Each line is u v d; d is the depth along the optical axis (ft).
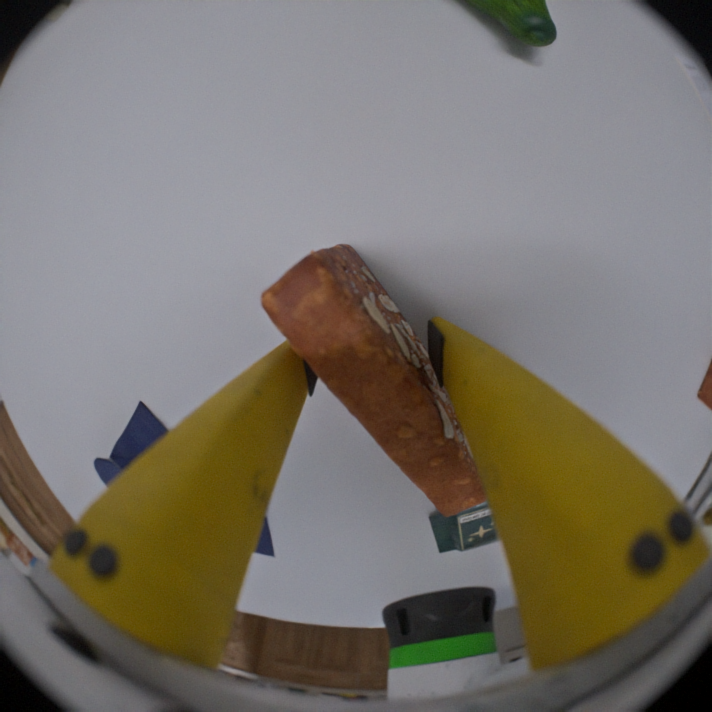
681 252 0.296
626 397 0.445
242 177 0.352
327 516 0.608
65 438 0.657
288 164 0.344
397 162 0.335
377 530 0.621
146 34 0.180
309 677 3.175
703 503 0.924
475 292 0.398
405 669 0.535
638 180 0.269
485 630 0.615
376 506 0.582
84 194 0.345
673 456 0.525
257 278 0.412
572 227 0.339
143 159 0.329
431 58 0.253
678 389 0.424
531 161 0.308
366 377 0.229
